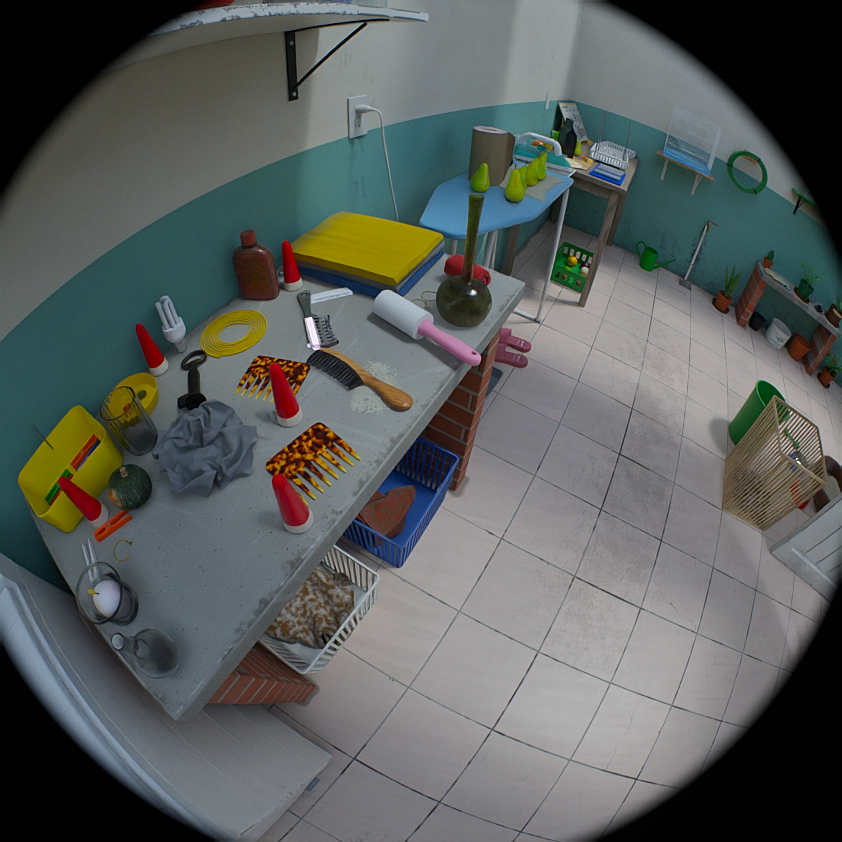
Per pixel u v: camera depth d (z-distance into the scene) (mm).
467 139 1303
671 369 1939
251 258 709
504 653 1123
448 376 666
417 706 1018
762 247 1979
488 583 1274
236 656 408
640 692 987
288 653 1037
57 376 498
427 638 1159
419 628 1180
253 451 570
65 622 427
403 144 1019
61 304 455
